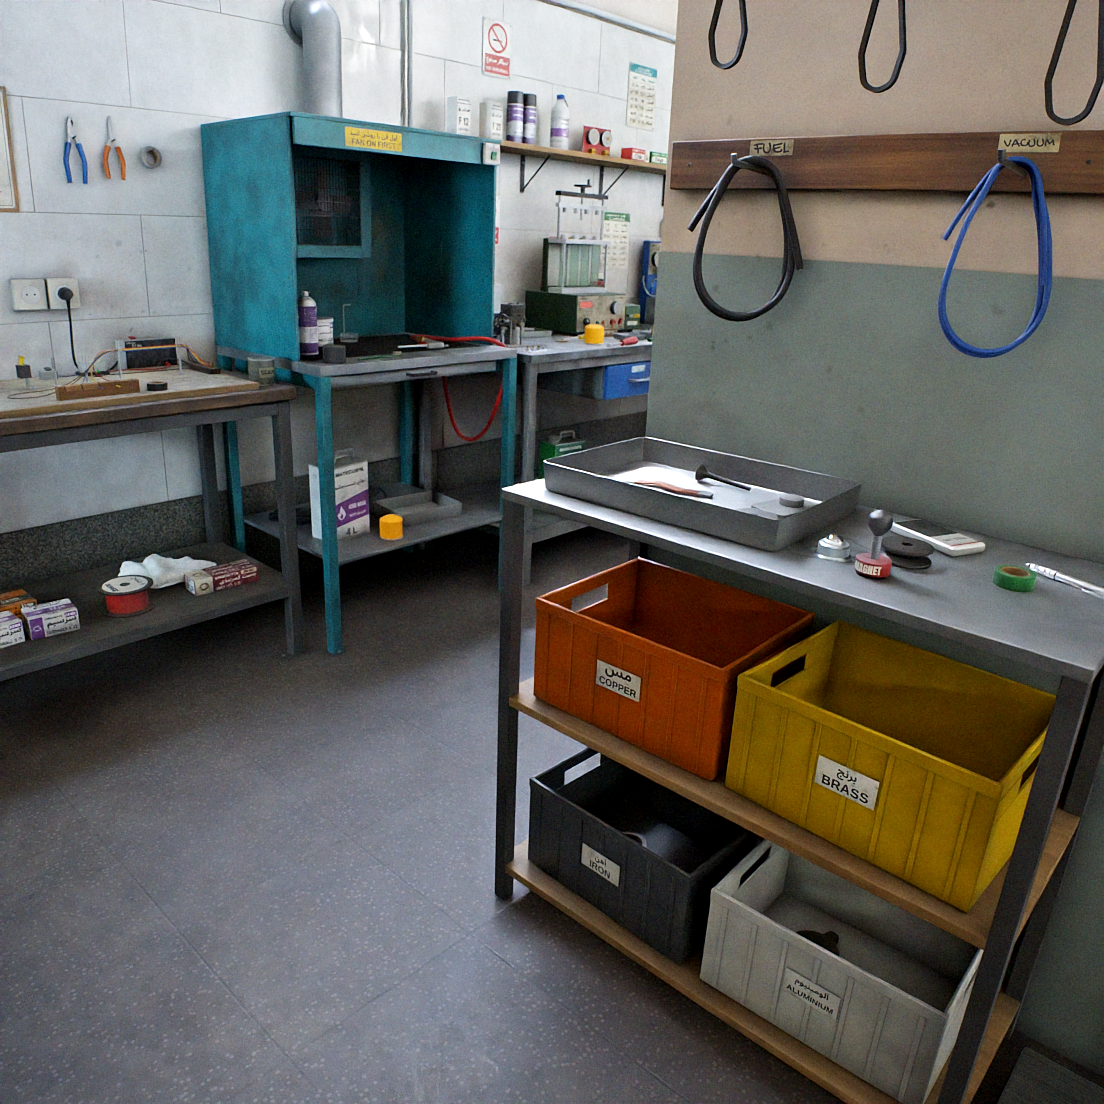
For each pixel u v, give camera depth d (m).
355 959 1.578
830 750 1.186
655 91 4.087
